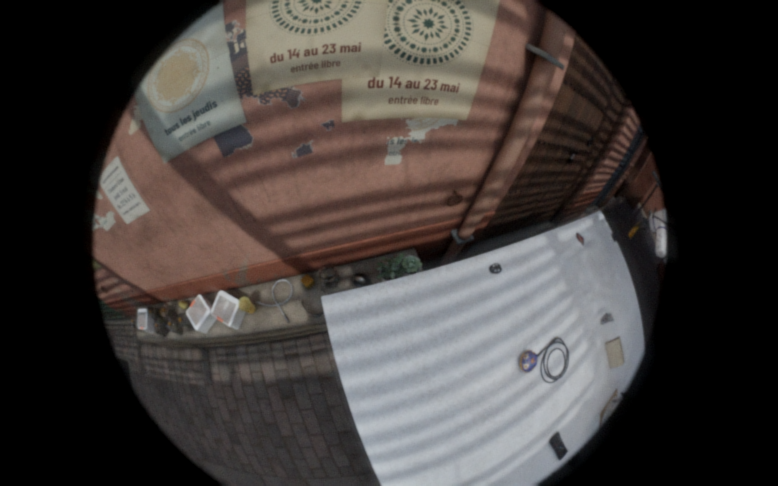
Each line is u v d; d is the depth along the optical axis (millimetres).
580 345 563
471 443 421
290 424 1063
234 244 836
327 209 860
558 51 293
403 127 635
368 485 818
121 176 288
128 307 832
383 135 644
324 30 313
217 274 959
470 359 575
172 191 488
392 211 997
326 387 1248
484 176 958
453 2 269
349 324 621
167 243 645
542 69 390
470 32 359
